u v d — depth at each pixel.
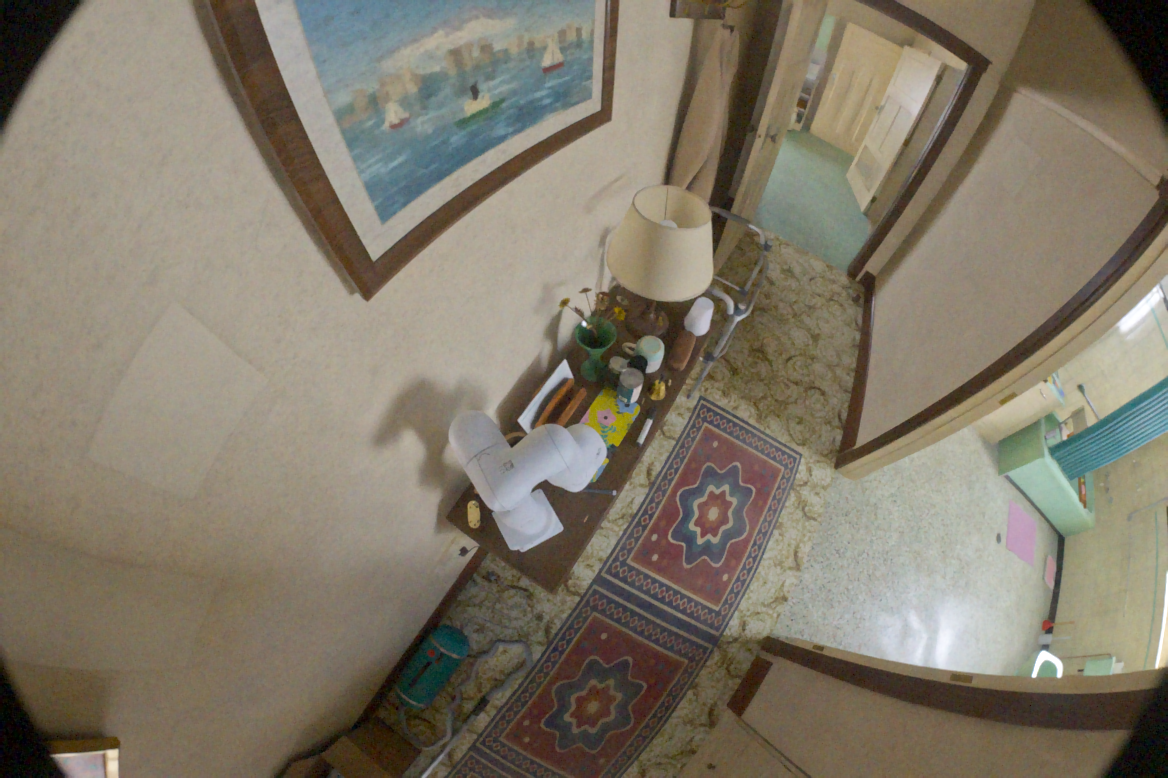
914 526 1.561
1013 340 0.654
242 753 0.336
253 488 0.348
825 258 2.522
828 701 0.750
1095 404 0.895
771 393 1.956
